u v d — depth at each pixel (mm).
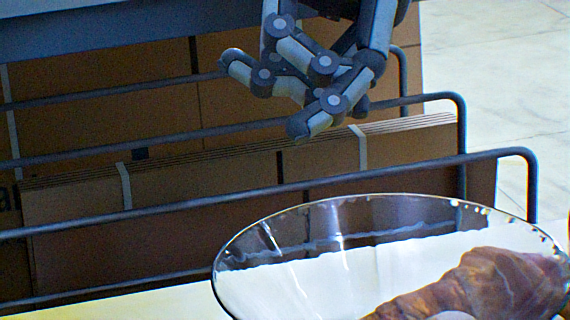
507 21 3515
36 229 1220
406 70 1608
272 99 1733
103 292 1466
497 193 2578
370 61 743
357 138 1559
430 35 3470
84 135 1700
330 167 1566
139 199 1534
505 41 3373
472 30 3475
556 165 2670
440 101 3041
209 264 1477
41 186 1513
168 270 1470
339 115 733
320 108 732
